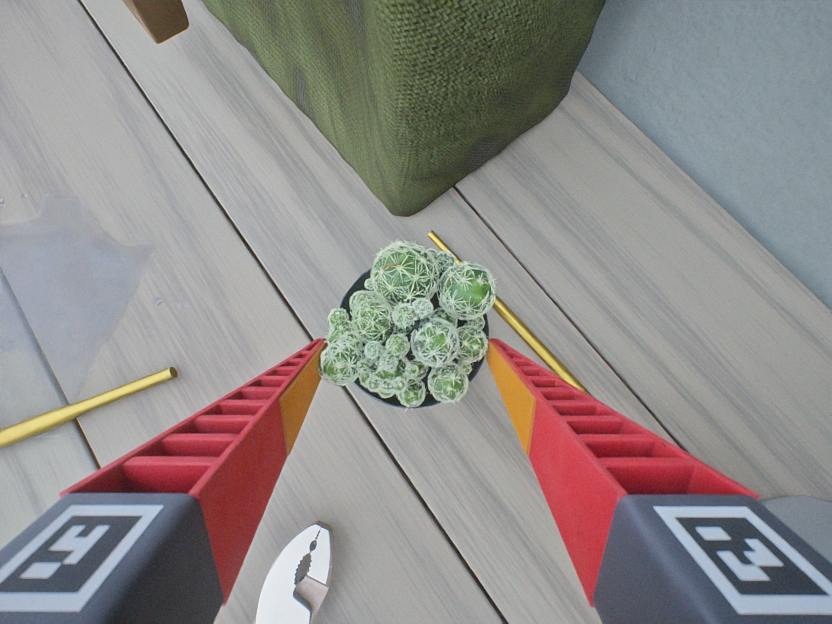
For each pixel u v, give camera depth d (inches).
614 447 3.14
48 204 9.73
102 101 10.55
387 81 5.67
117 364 8.69
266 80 10.74
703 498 2.40
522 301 9.09
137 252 9.40
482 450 8.22
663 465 2.78
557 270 9.29
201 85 10.70
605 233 9.54
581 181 9.92
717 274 9.27
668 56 9.10
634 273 9.27
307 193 9.82
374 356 5.35
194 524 2.41
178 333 8.88
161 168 10.01
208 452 3.18
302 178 9.94
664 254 9.40
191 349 8.78
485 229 9.57
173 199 9.77
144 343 8.81
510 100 7.47
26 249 9.41
